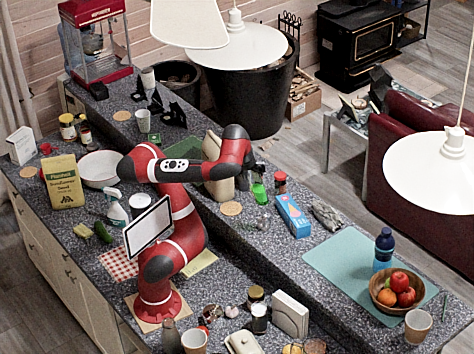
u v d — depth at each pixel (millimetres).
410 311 2518
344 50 5735
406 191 2088
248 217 3124
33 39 4502
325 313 2784
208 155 3092
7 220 4817
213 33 1196
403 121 4195
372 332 2586
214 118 5747
